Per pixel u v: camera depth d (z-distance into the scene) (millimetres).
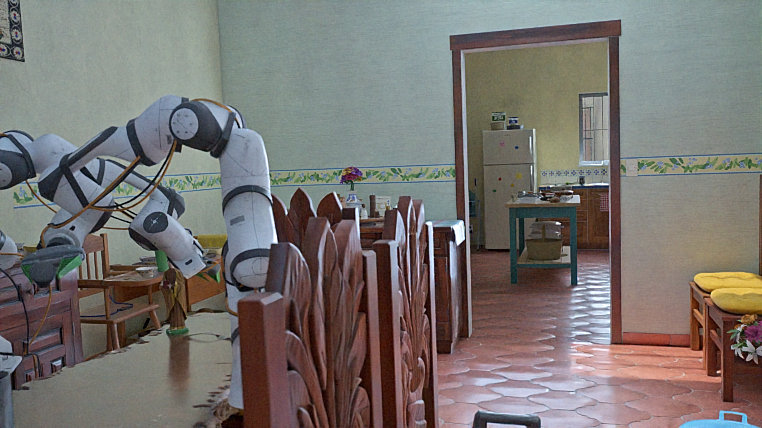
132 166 1487
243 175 1432
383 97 4808
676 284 4349
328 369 1051
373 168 4877
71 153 1560
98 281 3188
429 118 4724
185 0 4702
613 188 4394
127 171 1479
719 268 4266
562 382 3758
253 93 5103
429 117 4724
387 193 4865
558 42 4445
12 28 3223
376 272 1262
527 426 2244
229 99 5167
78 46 3674
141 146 1497
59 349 2984
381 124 4831
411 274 1592
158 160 1540
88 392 1616
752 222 4187
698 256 4296
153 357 1897
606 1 4317
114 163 1757
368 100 4843
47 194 1538
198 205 4827
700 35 4177
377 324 1264
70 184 1539
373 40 4791
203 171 4898
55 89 3506
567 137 9338
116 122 3971
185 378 1696
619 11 4300
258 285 1401
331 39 4882
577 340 4595
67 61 3592
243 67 5108
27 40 3330
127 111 4071
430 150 4743
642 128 4324
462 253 4727
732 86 4151
